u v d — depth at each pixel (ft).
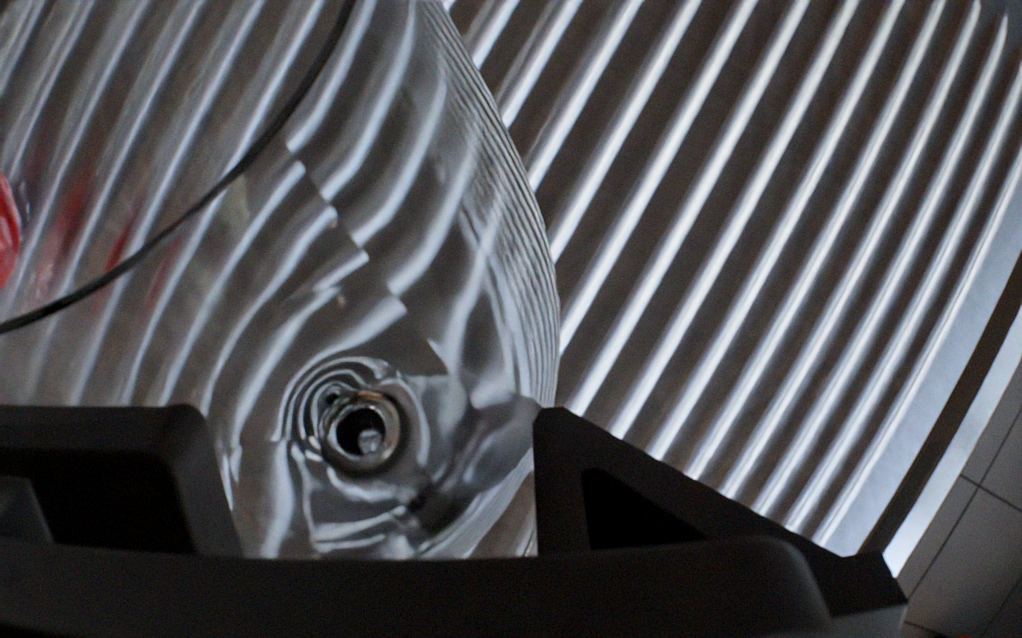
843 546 1.138
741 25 0.996
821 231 1.045
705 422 1.063
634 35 0.979
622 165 0.999
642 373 1.033
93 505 0.165
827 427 1.099
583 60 0.968
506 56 0.960
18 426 0.169
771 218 1.036
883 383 1.105
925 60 1.045
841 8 1.005
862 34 1.023
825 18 1.009
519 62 0.957
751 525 0.256
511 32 0.956
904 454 1.131
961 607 4.793
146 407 0.176
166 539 0.167
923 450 1.133
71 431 0.167
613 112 0.983
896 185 1.056
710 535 0.254
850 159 1.043
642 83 0.981
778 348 1.068
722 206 1.026
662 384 1.049
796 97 1.012
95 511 0.165
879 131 1.041
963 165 1.077
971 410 1.115
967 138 1.073
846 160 1.044
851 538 1.138
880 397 1.107
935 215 1.080
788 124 1.019
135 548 0.168
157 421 0.172
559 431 0.330
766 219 1.038
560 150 0.985
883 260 1.074
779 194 1.036
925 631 4.765
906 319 1.085
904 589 4.660
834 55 1.022
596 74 0.977
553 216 0.991
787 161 1.032
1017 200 1.103
